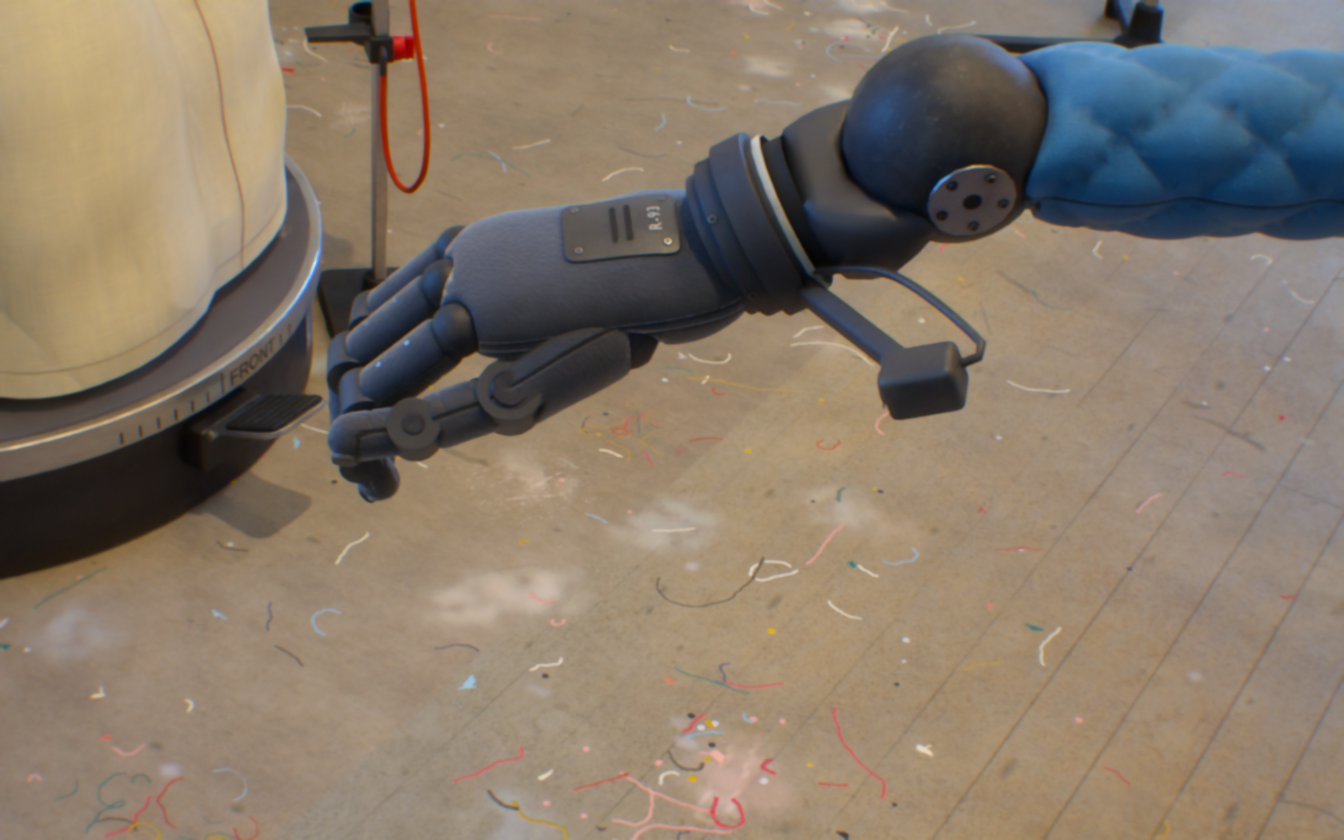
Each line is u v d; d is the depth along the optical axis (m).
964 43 0.691
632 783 1.851
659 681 1.965
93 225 1.887
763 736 1.914
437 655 1.969
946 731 1.939
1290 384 2.489
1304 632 2.100
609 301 0.704
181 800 1.786
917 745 1.920
